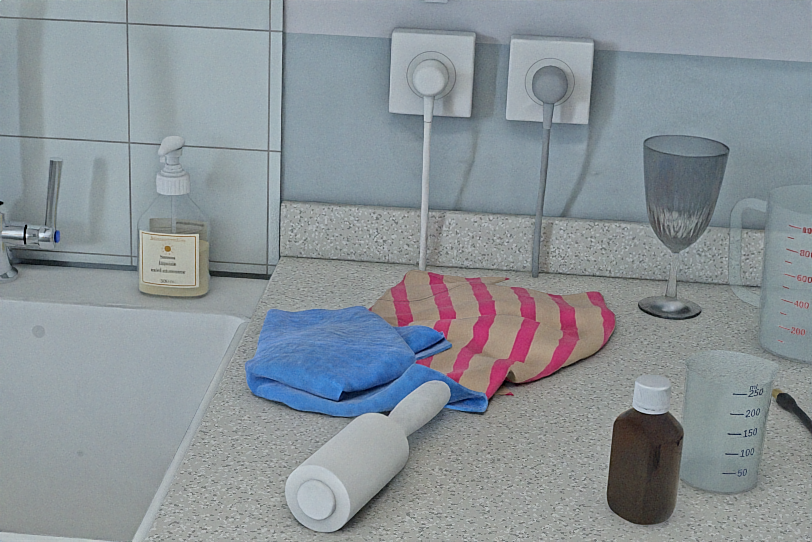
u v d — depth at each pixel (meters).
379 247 1.613
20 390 1.580
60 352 1.565
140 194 1.625
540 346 1.362
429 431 1.230
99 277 1.628
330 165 1.605
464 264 1.612
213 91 1.582
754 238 1.578
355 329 1.353
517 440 1.220
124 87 1.588
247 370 1.274
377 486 1.090
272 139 1.594
